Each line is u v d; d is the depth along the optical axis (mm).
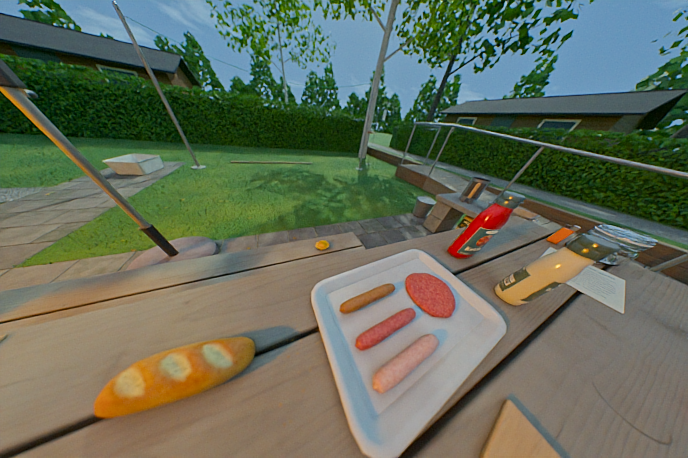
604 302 329
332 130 5705
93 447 134
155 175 2331
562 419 179
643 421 186
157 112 3874
